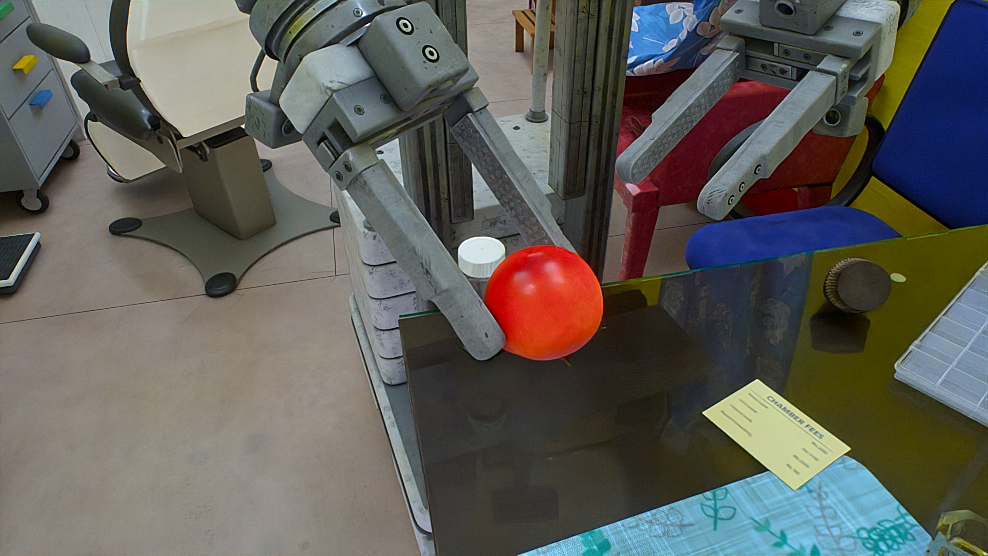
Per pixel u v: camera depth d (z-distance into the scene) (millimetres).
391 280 1223
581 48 961
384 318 1272
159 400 1662
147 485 1464
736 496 558
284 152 2733
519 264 292
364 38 273
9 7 2188
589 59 976
